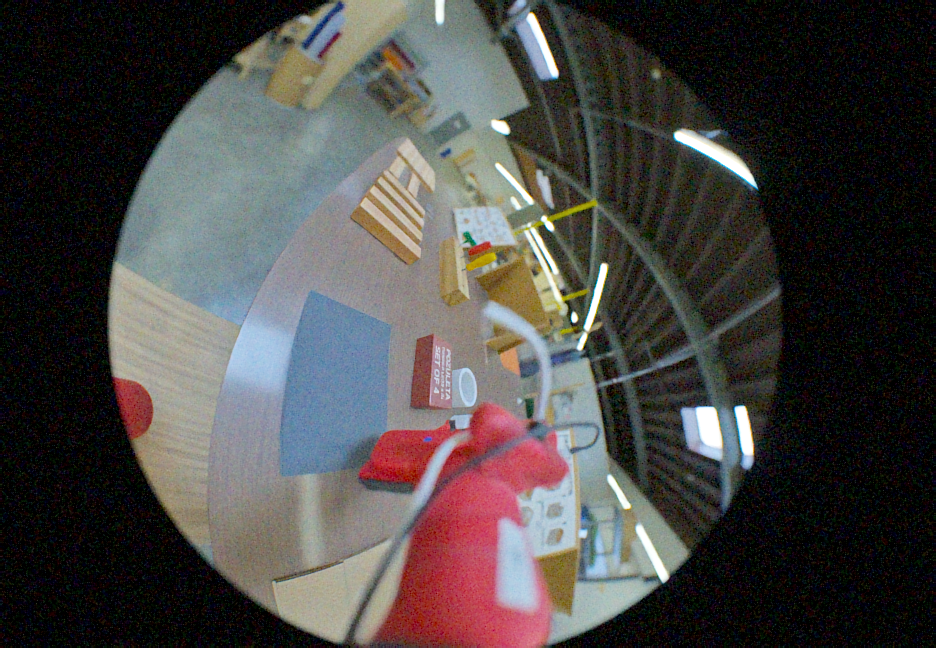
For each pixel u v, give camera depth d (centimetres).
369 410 23.7
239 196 56.1
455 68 320.3
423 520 6.4
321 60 53.3
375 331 29.6
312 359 19.1
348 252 30.0
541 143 597.4
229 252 53.6
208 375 15.6
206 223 41.0
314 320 20.7
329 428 17.9
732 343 98.3
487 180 1301.5
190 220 32.8
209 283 44.2
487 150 1059.5
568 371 803.0
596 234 534.1
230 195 51.0
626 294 509.0
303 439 14.7
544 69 218.3
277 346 16.5
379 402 25.7
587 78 142.7
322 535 10.9
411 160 68.8
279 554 6.0
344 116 153.1
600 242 564.2
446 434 18.2
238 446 9.2
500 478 9.0
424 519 6.5
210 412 14.0
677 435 245.7
